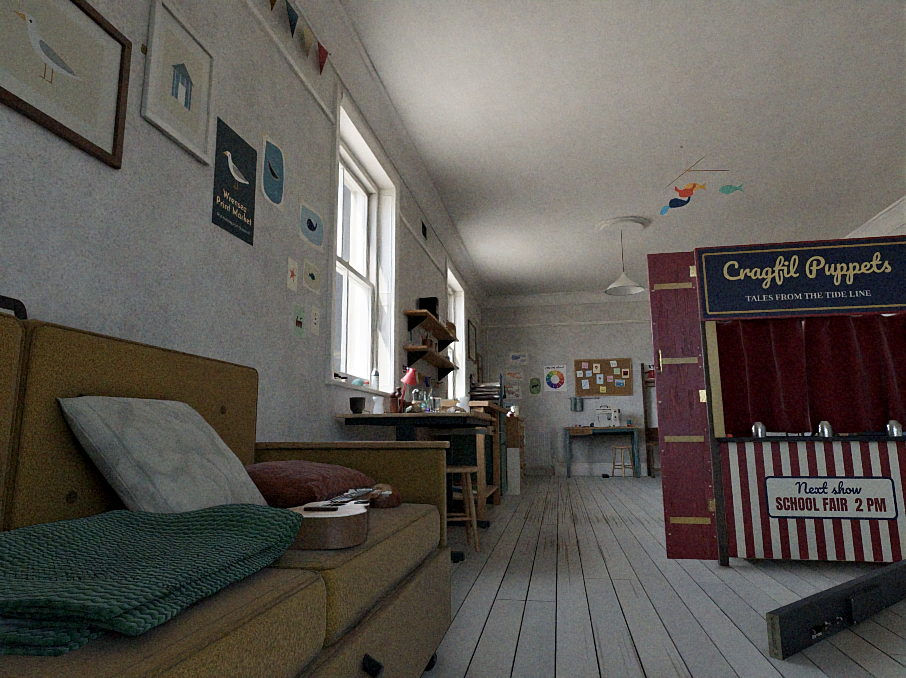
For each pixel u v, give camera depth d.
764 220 6.386
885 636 1.839
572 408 9.301
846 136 4.585
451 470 3.261
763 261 3.023
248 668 0.670
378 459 1.859
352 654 0.922
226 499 1.261
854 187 5.541
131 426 1.191
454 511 4.955
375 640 1.036
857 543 2.746
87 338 1.250
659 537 3.637
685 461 2.930
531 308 9.752
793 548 2.792
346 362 3.853
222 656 0.624
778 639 1.664
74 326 1.505
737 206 5.987
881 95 4.029
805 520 2.802
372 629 1.023
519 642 1.813
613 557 3.056
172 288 1.899
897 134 4.559
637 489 6.805
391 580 1.238
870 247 2.938
